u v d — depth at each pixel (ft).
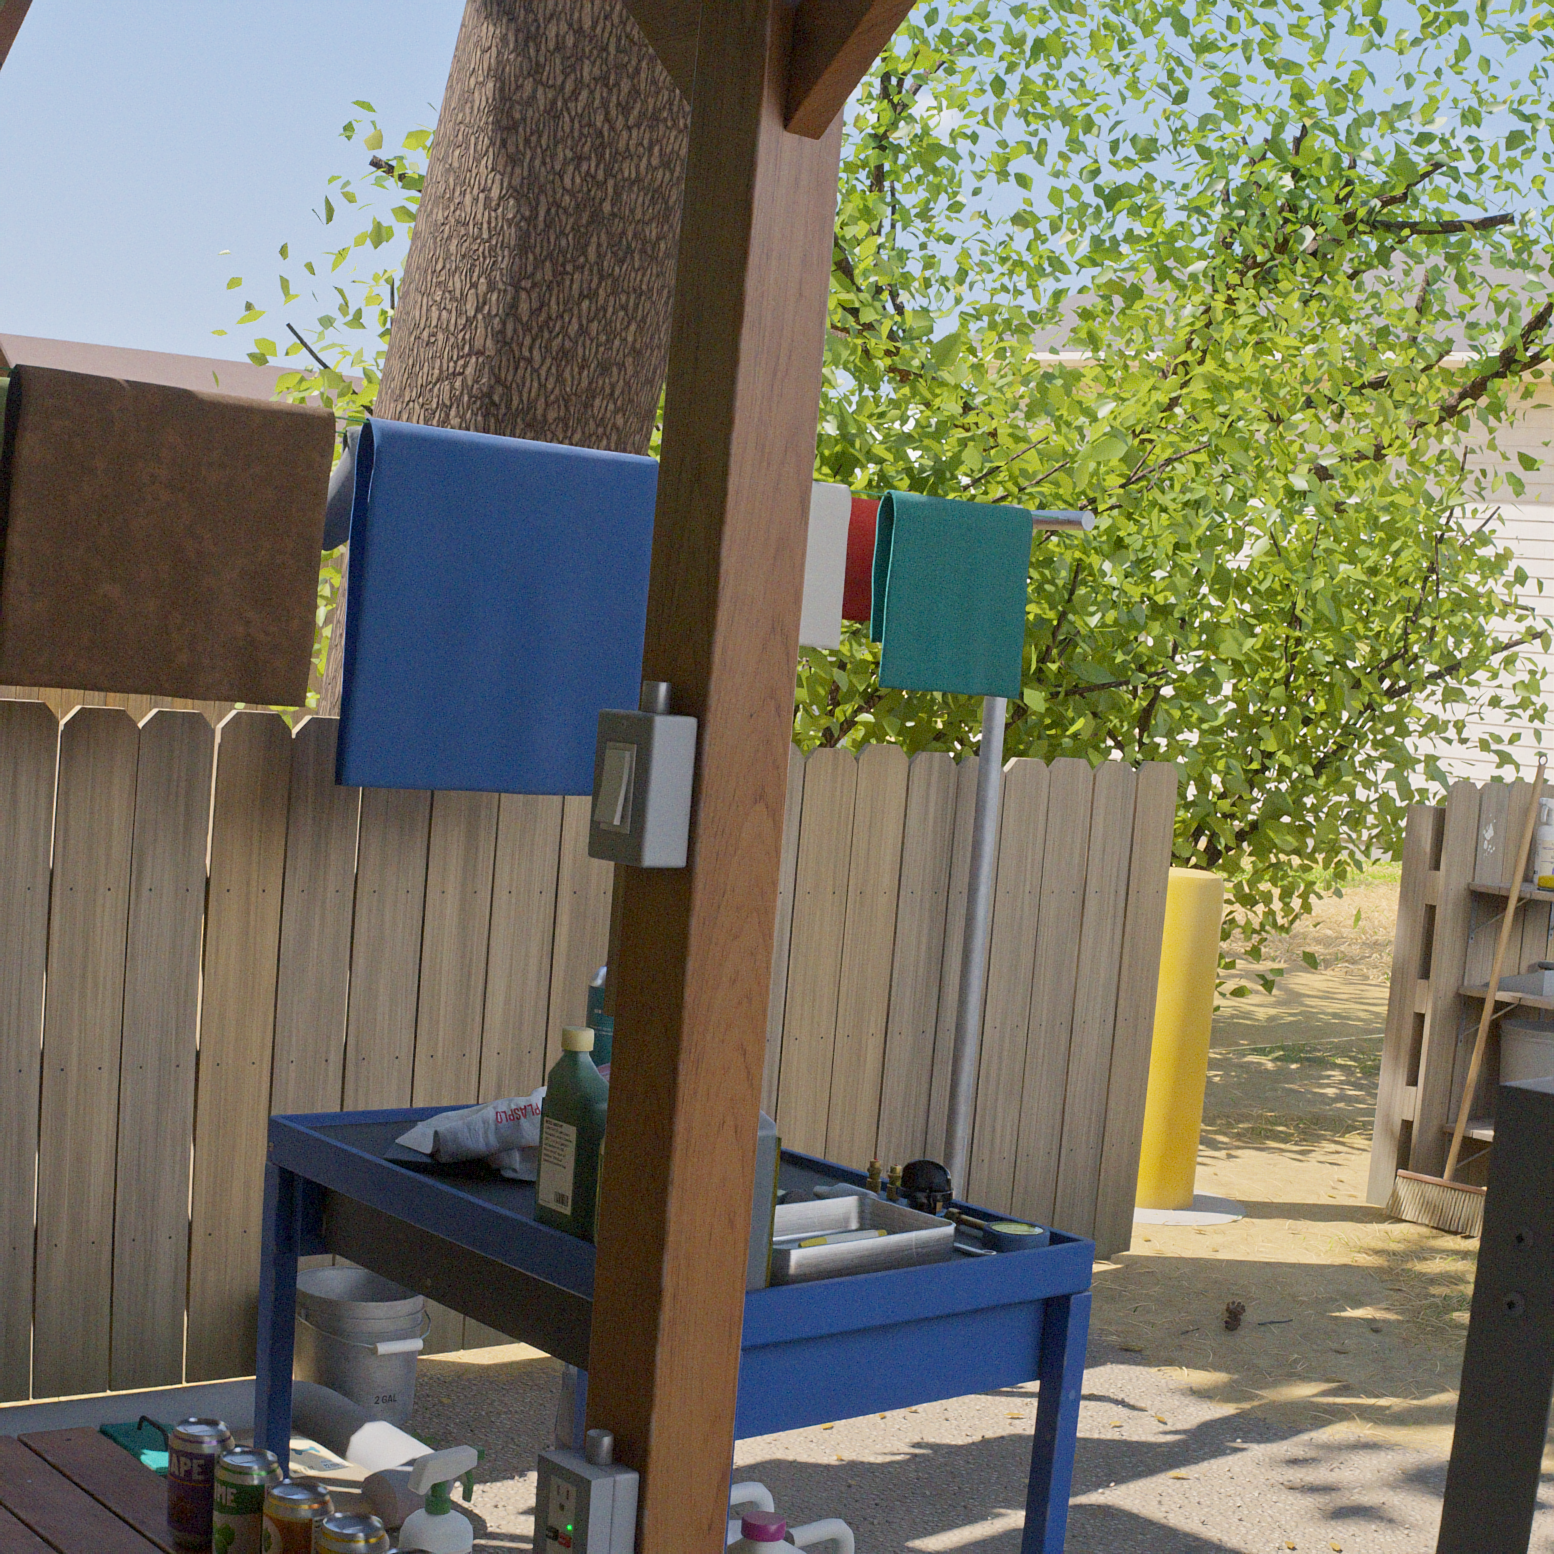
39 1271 12.742
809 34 6.050
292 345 25.078
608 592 13.736
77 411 11.427
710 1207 6.254
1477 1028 22.059
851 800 16.484
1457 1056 21.869
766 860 6.282
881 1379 7.486
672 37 6.469
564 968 14.990
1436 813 21.606
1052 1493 7.919
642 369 16.074
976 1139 17.605
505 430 15.664
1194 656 28.547
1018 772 17.561
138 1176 13.115
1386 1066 21.832
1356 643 29.367
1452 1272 19.277
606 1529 6.144
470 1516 12.101
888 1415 14.511
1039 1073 17.999
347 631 12.780
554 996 14.956
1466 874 21.693
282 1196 8.738
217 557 12.023
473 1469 12.832
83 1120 12.870
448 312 15.689
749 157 6.075
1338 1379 15.808
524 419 15.681
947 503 15.503
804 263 6.195
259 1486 7.226
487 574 13.141
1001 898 17.556
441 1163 8.286
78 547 11.515
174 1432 7.508
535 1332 7.736
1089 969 18.274
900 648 15.281
